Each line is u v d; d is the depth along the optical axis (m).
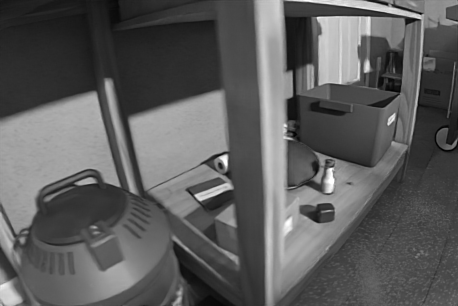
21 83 0.596
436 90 1.997
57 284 0.356
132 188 0.806
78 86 0.707
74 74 0.690
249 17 0.289
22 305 0.667
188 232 0.712
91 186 0.502
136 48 0.797
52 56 0.635
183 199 0.854
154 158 0.943
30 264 0.378
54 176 0.715
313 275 0.629
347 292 0.688
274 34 0.306
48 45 0.619
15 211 0.648
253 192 0.389
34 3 0.524
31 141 0.649
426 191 1.054
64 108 0.694
